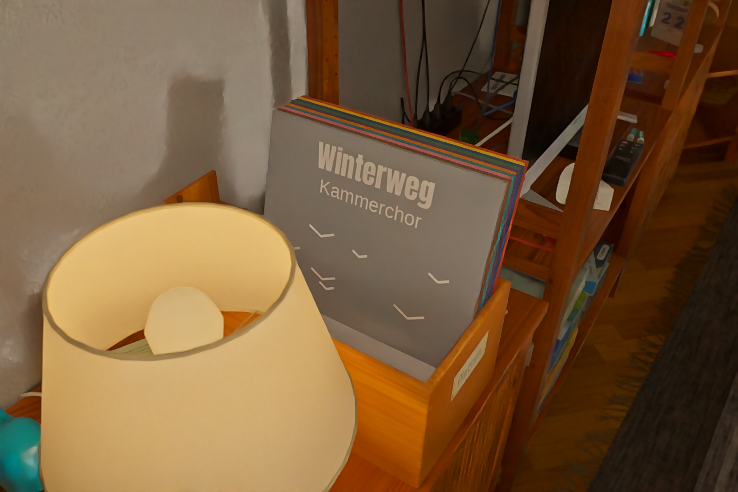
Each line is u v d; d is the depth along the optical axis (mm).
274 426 441
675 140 1992
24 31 731
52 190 838
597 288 1662
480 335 719
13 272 828
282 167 812
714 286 1996
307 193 803
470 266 709
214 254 584
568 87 1140
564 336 1286
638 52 1569
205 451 418
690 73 1765
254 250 565
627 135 1453
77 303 526
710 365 1718
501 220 685
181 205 525
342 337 842
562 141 1265
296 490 468
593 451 1495
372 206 756
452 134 1436
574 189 899
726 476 1434
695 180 2556
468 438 885
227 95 1062
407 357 794
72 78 806
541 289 1292
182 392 399
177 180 1031
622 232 1821
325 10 993
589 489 1406
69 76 802
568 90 1147
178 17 918
